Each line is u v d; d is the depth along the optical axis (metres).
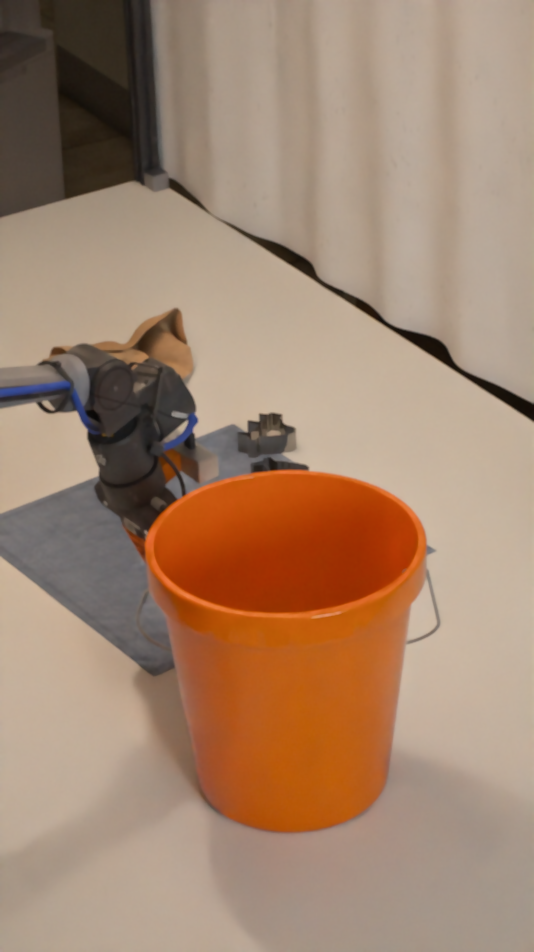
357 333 3.249
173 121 3.665
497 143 2.955
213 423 3.049
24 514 2.873
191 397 2.442
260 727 2.256
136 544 2.544
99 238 3.543
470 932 2.203
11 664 2.605
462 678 2.553
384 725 2.315
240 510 2.392
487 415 3.042
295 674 2.213
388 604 2.202
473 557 2.757
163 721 2.506
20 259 3.491
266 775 2.292
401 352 3.197
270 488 2.390
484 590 2.697
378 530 2.364
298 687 2.223
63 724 2.507
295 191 3.422
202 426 3.044
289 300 3.342
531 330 3.020
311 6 3.212
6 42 4.961
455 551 2.770
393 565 2.355
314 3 3.201
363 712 2.272
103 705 2.534
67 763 2.449
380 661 2.252
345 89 3.213
